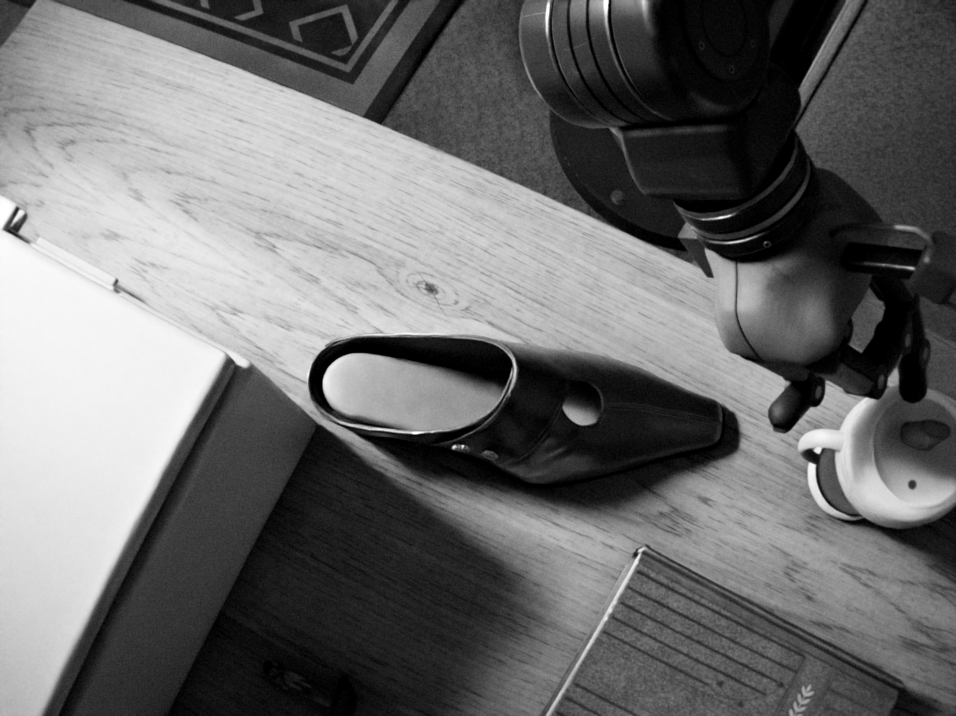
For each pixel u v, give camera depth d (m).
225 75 0.635
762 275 0.338
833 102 0.612
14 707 0.347
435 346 0.532
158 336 0.389
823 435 0.469
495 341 0.485
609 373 0.523
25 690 0.349
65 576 0.362
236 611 0.536
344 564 0.543
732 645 0.487
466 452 0.500
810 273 0.333
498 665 0.526
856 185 0.673
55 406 0.382
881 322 0.408
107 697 0.399
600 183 1.358
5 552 0.365
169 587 0.424
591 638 0.525
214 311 0.587
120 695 0.416
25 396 0.383
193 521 0.418
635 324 0.578
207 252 0.598
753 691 0.479
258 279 0.592
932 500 0.436
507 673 0.524
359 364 0.532
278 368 0.576
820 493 0.536
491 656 0.527
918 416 0.452
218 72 0.636
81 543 0.366
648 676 0.484
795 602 0.530
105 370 0.386
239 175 0.612
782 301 0.339
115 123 0.628
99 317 0.392
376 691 0.523
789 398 0.412
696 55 0.261
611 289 0.585
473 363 0.553
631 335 0.576
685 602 0.494
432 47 1.481
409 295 0.586
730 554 0.539
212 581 0.490
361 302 0.586
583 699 0.482
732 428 0.560
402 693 0.522
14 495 0.372
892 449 0.448
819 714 0.474
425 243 0.595
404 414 0.534
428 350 0.540
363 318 0.583
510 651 0.528
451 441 0.494
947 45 0.503
